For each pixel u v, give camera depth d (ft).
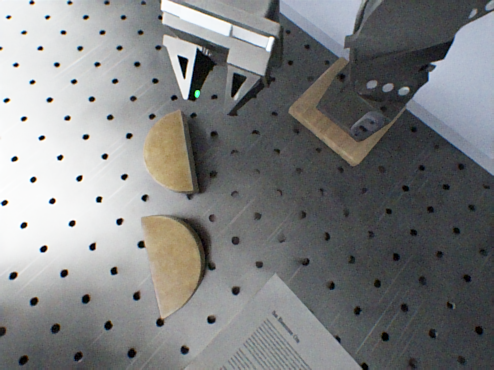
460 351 0.834
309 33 1.161
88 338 0.801
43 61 1.055
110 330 0.809
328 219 0.931
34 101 1.006
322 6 1.724
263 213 0.927
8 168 0.932
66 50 1.074
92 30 1.106
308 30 1.166
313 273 0.880
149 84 1.047
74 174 0.936
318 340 0.825
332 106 0.906
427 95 1.669
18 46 1.069
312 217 0.930
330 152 1.001
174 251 0.790
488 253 0.922
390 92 0.691
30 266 0.849
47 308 0.818
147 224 0.805
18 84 1.023
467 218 0.953
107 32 1.106
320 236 0.914
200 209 0.921
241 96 0.506
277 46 0.456
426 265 0.902
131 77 1.053
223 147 0.988
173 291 0.764
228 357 0.802
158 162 0.865
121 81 1.046
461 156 1.020
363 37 0.527
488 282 0.896
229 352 0.806
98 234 0.884
